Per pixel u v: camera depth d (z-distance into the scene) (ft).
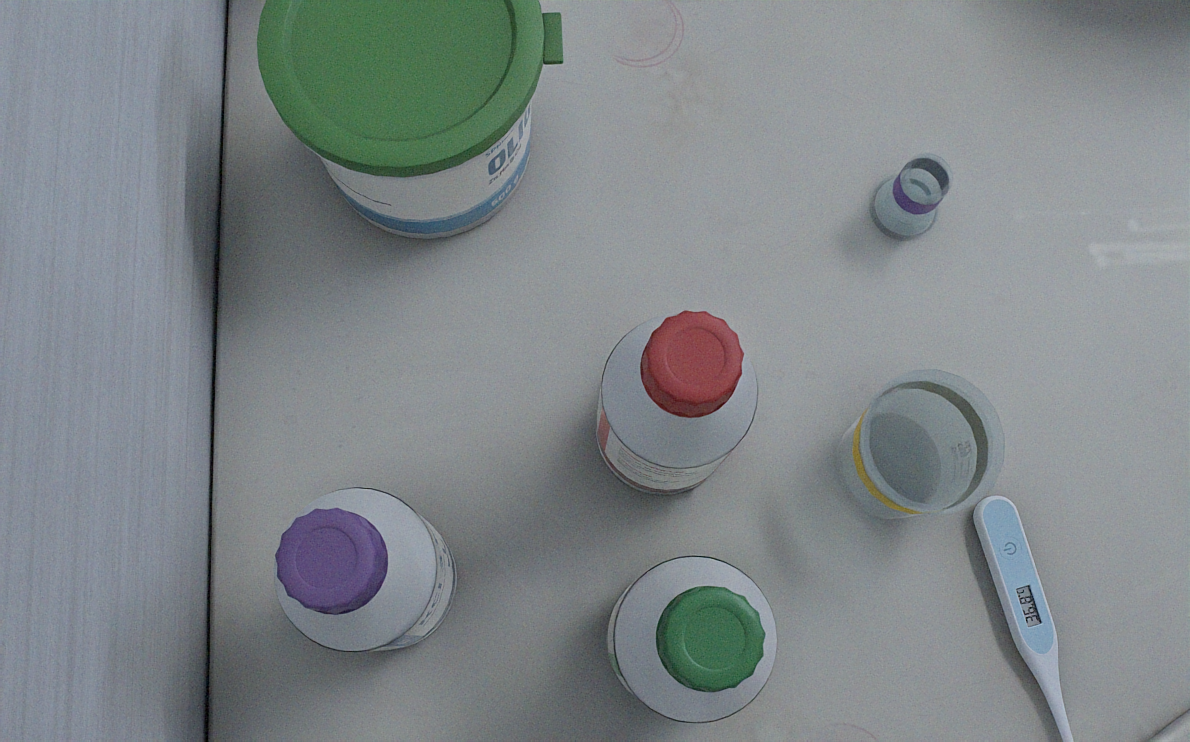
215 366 1.706
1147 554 1.646
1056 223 1.760
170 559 1.469
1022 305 1.728
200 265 1.650
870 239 1.746
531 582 1.616
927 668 1.602
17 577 1.044
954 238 1.750
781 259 1.735
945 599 1.625
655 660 1.248
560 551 1.627
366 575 1.171
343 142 1.400
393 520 1.302
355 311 1.700
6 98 1.057
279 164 1.750
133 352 1.369
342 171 1.519
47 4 1.153
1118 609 1.627
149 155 1.449
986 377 1.701
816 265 1.734
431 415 1.667
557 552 1.627
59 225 1.169
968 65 1.818
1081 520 1.655
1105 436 1.685
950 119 1.796
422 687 1.580
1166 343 1.720
